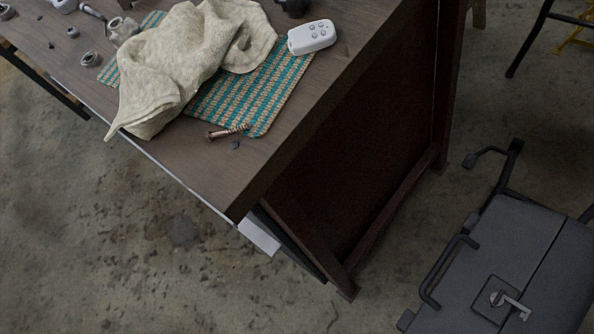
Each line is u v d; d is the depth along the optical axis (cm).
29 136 200.0
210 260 137.3
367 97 69.4
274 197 53.2
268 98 45.8
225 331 124.0
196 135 46.8
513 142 121.3
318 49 46.9
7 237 170.6
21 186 183.7
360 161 81.5
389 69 70.7
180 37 49.7
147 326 132.3
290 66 47.2
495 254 76.8
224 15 54.4
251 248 135.0
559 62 135.1
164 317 132.1
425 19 72.1
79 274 150.4
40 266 157.7
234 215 42.4
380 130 81.6
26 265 160.1
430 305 74.5
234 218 42.7
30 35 69.8
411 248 119.8
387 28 48.2
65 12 69.2
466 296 74.8
